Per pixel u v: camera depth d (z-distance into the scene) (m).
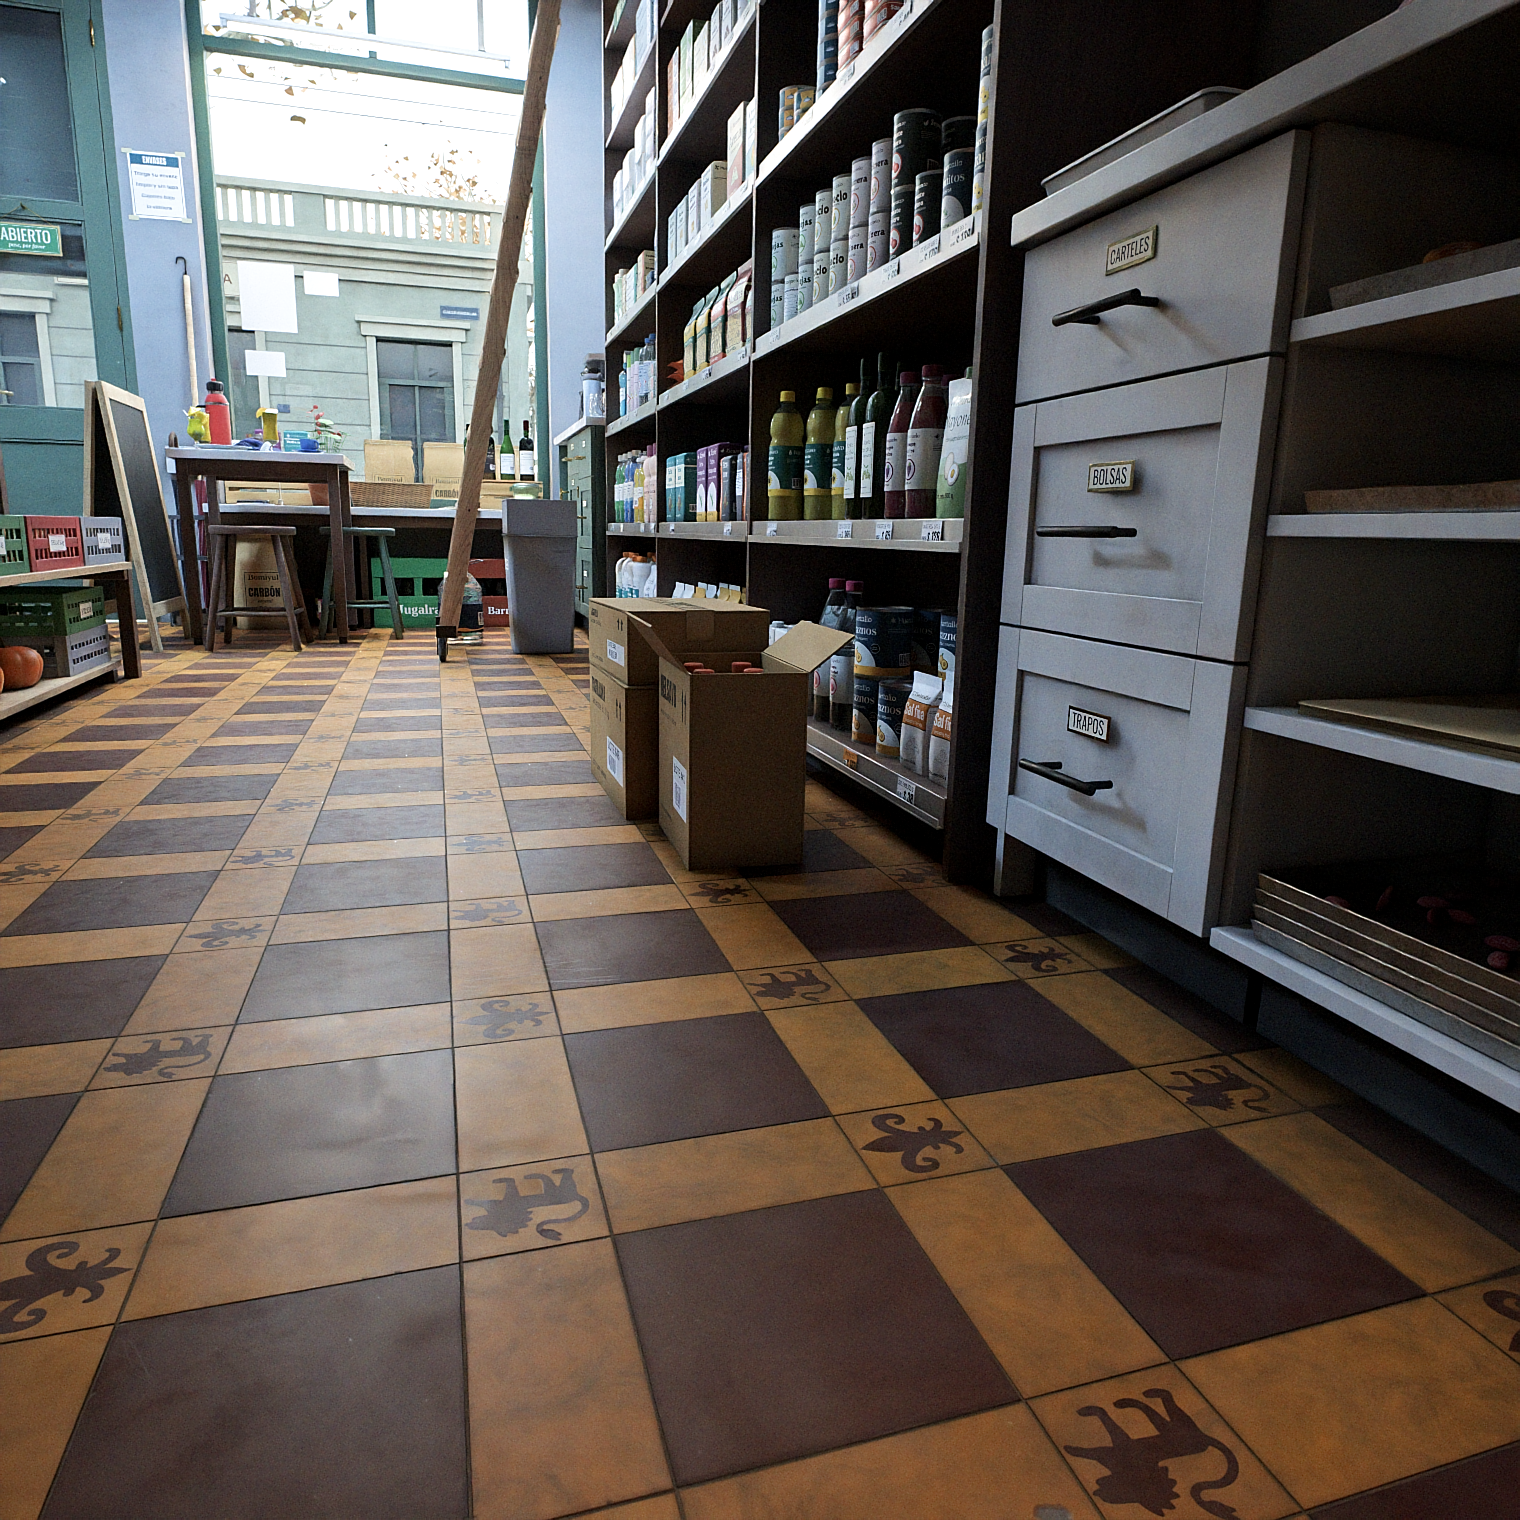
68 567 2.613
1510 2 0.653
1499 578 0.994
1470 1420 0.571
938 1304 0.650
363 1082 0.894
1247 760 0.950
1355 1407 0.578
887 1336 0.623
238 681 3.123
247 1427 0.550
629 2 3.472
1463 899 0.910
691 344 2.821
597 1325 0.627
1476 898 0.927
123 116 4.446
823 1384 0.586
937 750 1.512
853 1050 0.969
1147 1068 0.947
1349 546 0.933
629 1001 1.059
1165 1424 0.564
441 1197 0.743
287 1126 0.826
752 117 2.211
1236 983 1.044
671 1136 0.825
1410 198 0.876
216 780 1.925
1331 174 0.849
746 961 1.165
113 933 1.203
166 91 4.473
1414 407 0.922
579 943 1.205
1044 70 1.248
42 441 4.606
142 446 3.945
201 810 1.723
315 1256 0.680
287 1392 0.573
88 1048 0.940
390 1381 0.582
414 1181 0.760
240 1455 0.533
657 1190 0.757
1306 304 0.867
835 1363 0.602
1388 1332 0.634
